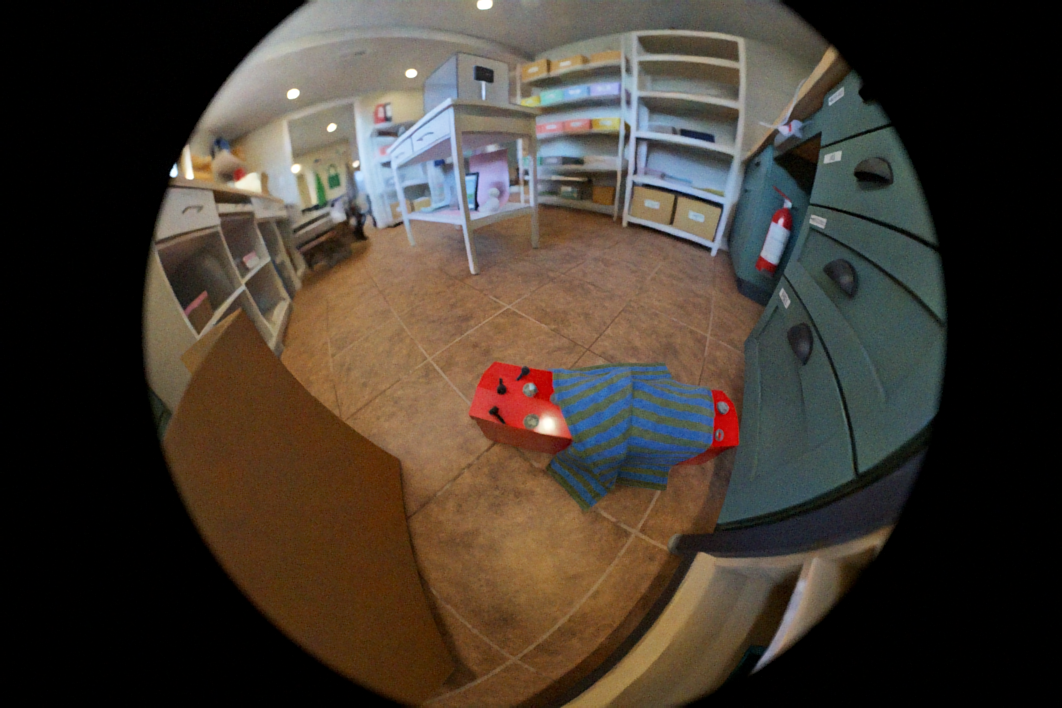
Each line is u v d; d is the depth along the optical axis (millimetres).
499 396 345
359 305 830
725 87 623
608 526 274
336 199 1149
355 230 1395
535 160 895
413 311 771
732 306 788
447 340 645
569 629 122
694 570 126
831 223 124
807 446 108
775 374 258
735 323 694
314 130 1187
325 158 2009
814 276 189
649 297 822
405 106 1607
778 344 282
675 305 782
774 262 598
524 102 1489
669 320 709
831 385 102
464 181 699
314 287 1092
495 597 171
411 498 296
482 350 614
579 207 2276
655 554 217
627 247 1269
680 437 265
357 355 584
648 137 1218
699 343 616
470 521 281
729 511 172
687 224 1349
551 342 637
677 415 284
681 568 147
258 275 563
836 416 78
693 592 99
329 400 437
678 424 275
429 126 600
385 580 113
